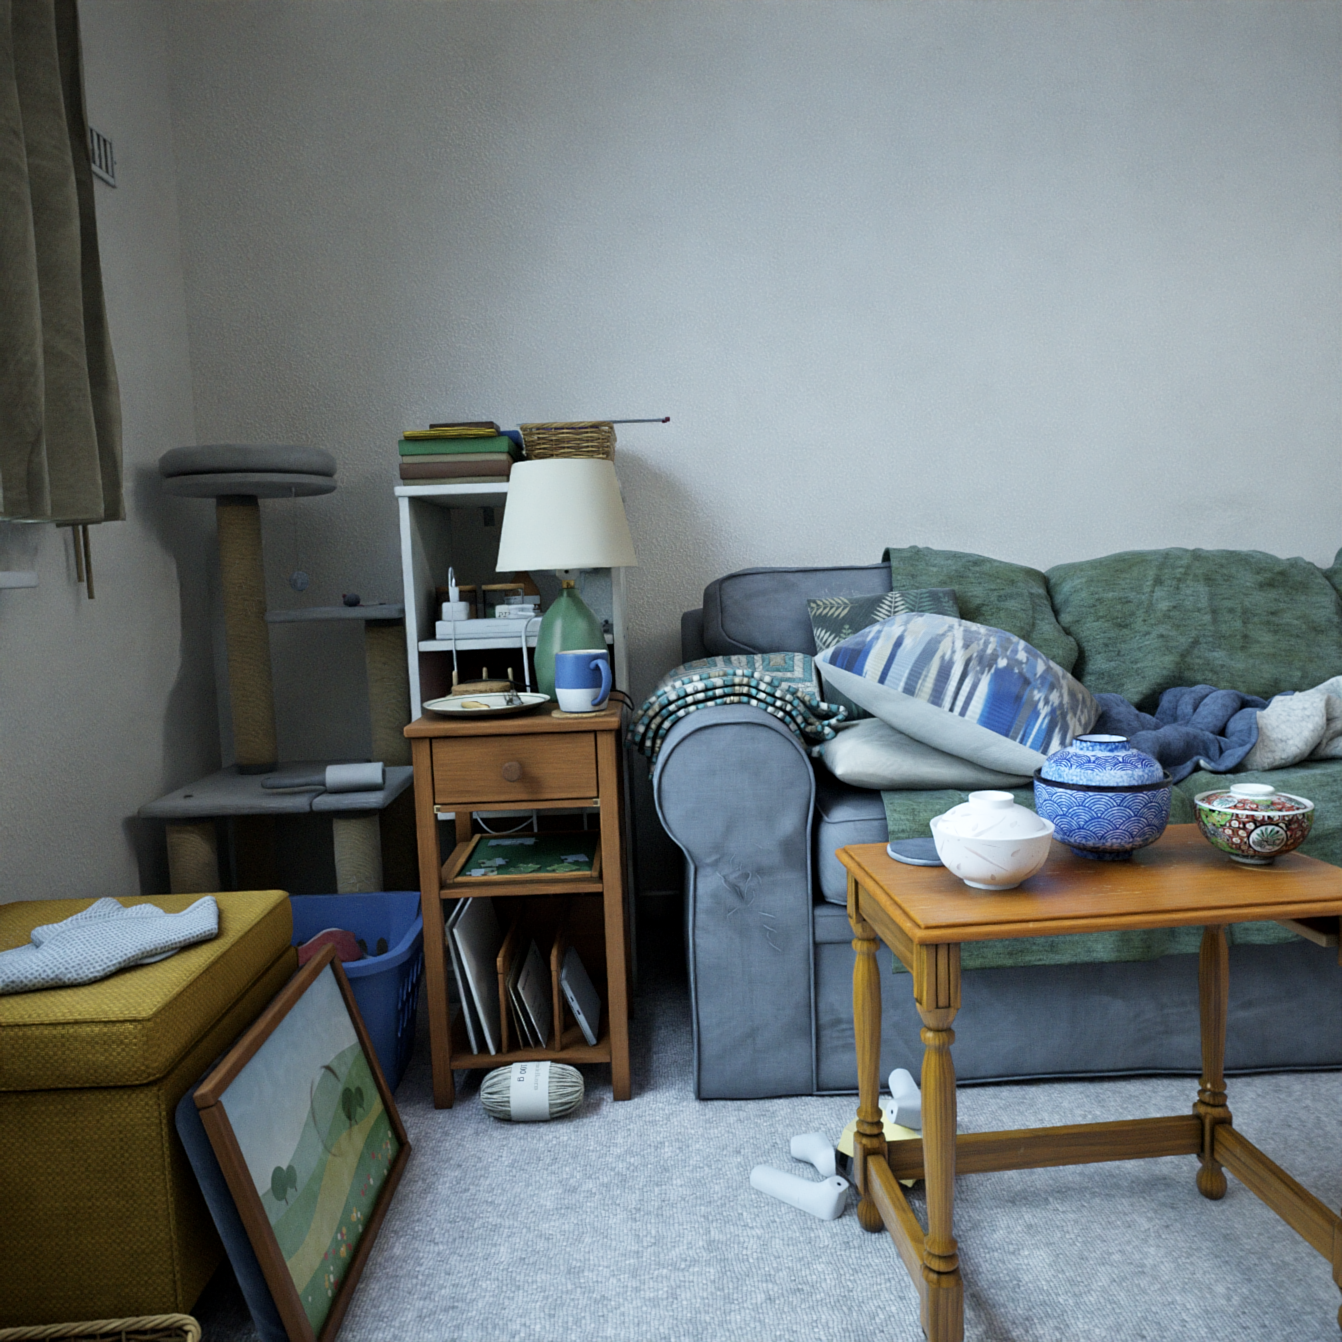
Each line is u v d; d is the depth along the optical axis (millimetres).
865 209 2347
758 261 2353
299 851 2457
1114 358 2390
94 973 1144
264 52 2289
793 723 1719
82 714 1848
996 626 2062
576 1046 1683
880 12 2309
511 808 1609
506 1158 1506
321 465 2104
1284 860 1157
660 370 2371
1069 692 1614
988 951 1582
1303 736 1653
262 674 2217
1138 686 2027
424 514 2094
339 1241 1250
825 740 1767
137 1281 1102
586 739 1599
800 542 2414
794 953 1617
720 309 2361
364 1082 1465
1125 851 1170
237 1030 1276
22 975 1121
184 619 2267
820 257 2355
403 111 2306
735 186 2337
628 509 2399
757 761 1588
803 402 2385
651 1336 1146
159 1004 1095
